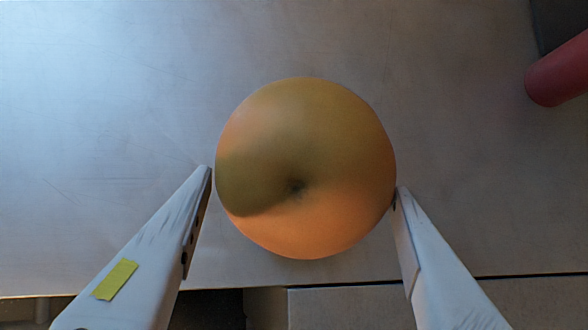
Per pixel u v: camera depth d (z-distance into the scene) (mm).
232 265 451
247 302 1149
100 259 434
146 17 483
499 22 548
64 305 1244
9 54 455
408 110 510
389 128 502
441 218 493
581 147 535
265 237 177
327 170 164
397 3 532
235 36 494
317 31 510
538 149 526
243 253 455
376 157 172
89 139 452
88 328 120
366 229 181
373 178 171
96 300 128
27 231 429
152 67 474
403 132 504
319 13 514
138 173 453
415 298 157
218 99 479
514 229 504
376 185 172
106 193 446
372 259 474
